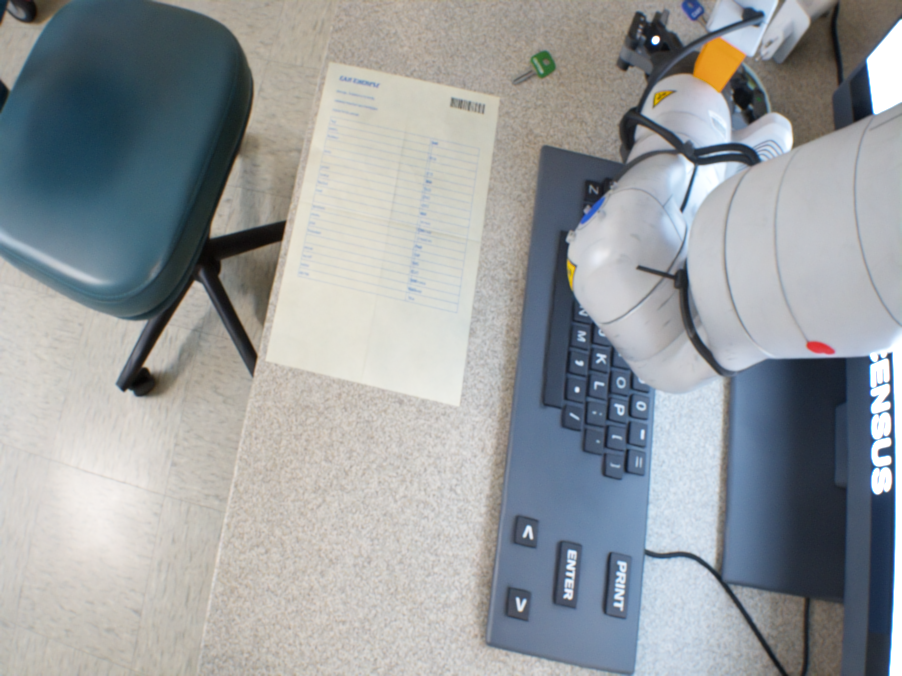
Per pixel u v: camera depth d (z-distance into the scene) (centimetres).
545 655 41.4
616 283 28.5
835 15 55.9
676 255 28.1
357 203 50.3
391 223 50.0
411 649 42.5
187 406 120.6
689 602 43.5
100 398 120.5
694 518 44.9
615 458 44.2
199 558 113.9
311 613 43.0
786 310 19.4
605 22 55.2
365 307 48.3
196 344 123.5
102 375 121.6
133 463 117.7
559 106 52.9
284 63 139.4
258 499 44.7
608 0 55.8
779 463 44.8
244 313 125.3
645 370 30.9
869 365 37.5
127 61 77.6
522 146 51.9
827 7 49.8
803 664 42.0
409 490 45.1
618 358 46.0
